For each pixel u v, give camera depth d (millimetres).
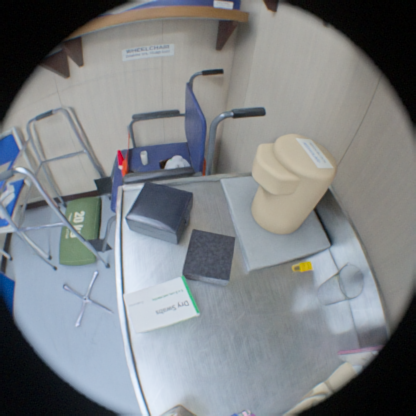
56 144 968
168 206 405
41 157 989
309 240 419
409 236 208
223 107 1095
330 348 284
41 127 823
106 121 982
